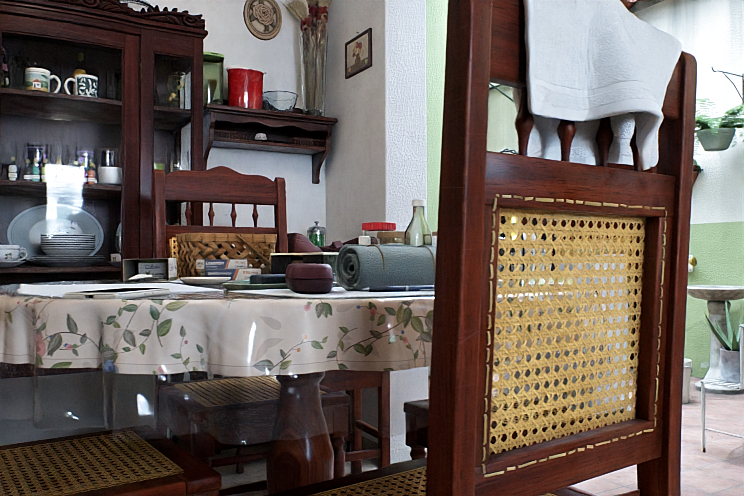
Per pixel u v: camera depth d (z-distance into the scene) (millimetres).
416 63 2702
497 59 648
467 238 625
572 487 1723
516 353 721
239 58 2911
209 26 2847
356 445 2473
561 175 715
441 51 3646
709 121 3858
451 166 635
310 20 2944
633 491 1509
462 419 632
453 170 633
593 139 786
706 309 4458
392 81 2643
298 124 2854
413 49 2696
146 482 1054
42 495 993
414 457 1617
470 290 631
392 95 2641
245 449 2818
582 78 714
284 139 2998
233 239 1752
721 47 4378
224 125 2860
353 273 1054
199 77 2418
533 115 729
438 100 3629
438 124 3626
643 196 810
